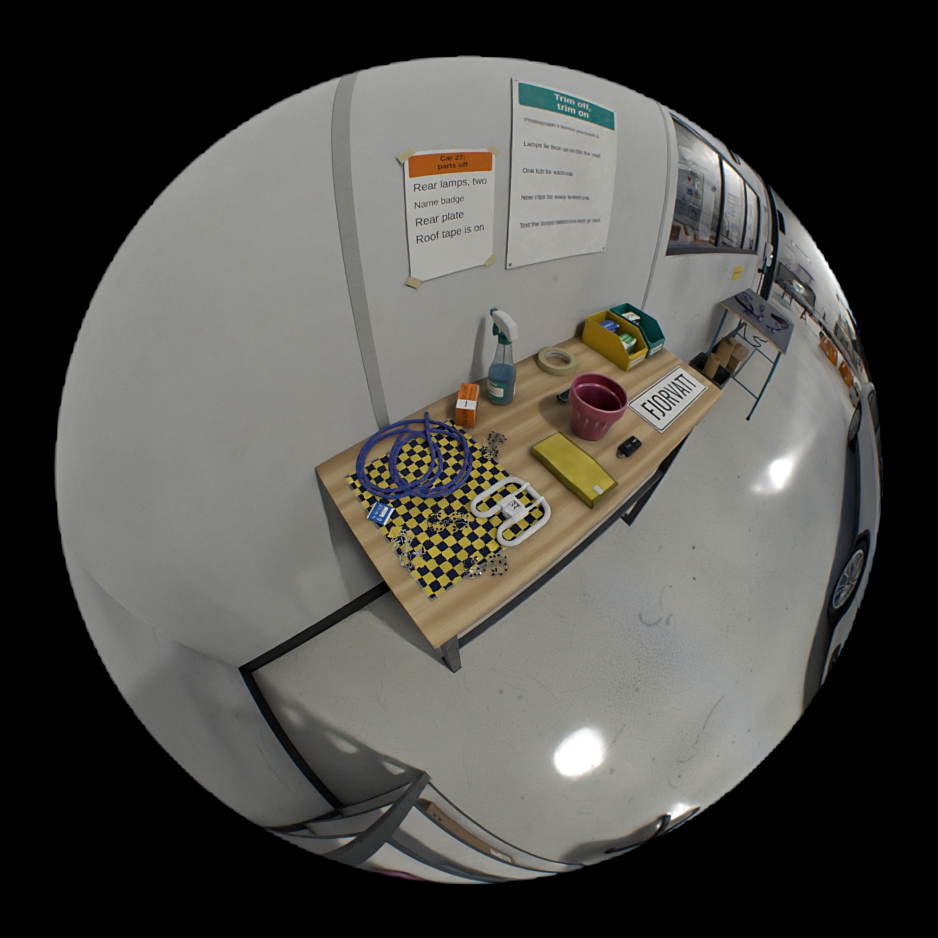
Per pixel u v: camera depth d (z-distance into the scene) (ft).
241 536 2.651
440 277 2.329
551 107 1.462
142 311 1.076
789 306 15.660
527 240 2.495
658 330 3.715
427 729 3.922
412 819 1.966
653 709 3.901
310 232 1.543
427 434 2.879
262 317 1.717
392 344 2.489
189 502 2.080
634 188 2.638
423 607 2.137
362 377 2.517
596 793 3.126
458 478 2.673
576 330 3.823
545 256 2.732
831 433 7.540
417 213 1.840
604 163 2.186
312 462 2.721
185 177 0.556
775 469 6.507
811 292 14.842
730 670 4.032
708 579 5.092
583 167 2.144
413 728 3.922
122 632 1.547
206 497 2.178
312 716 3.885
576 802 3.066
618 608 4.932
